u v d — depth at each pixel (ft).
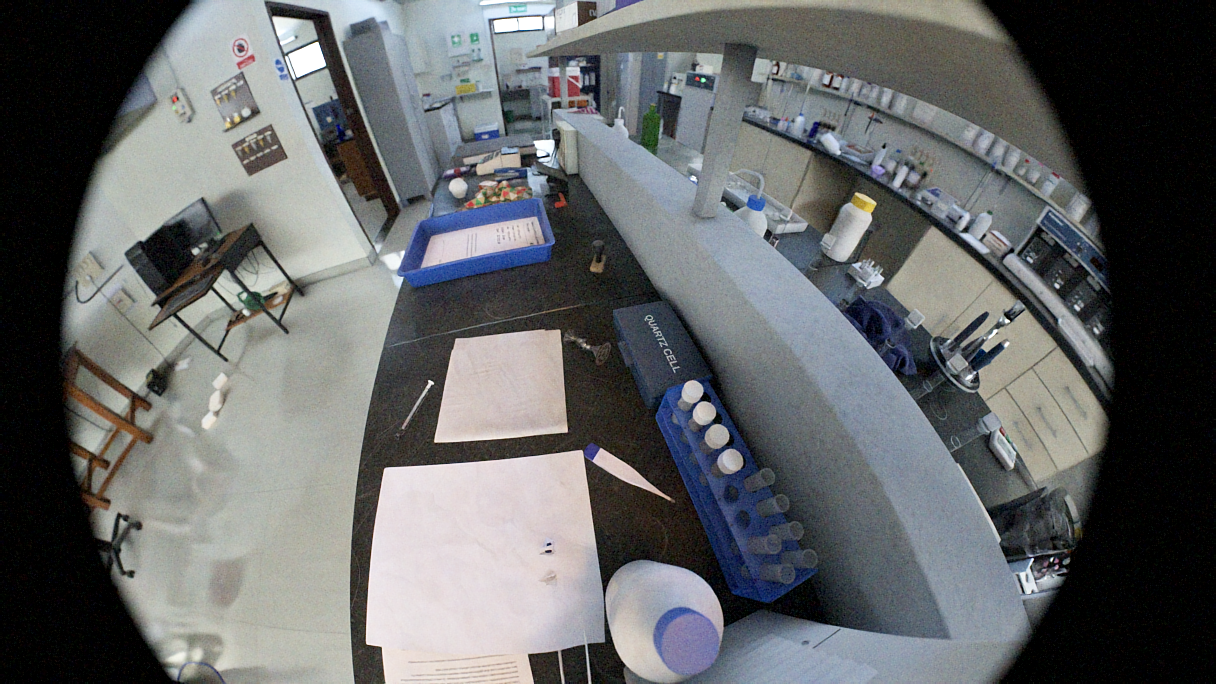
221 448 3.587
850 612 0.599
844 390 0.729
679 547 0.925
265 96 3.176
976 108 0.268
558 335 1.563
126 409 3.522
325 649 2.094
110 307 2.776
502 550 0.922
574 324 1.617
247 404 4.245
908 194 3.528
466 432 1.189
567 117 3.280
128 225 2.822
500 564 0.892
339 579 2.686
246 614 2.057
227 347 5.276
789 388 0.857
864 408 0.687
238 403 4.247
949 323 3.147
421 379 1.393
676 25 0.581
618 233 2.249
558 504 1.026
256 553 2.640
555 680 0.660
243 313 5.420
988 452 0.954
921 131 3.598
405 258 1.832
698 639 0.375
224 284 5.500
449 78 12.130
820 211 6.316
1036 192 1.692
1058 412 1.450
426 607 0.779
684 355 1.308
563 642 0.698
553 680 0.660
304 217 5.387
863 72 0.548
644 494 1.052
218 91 2.535
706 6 0.374
